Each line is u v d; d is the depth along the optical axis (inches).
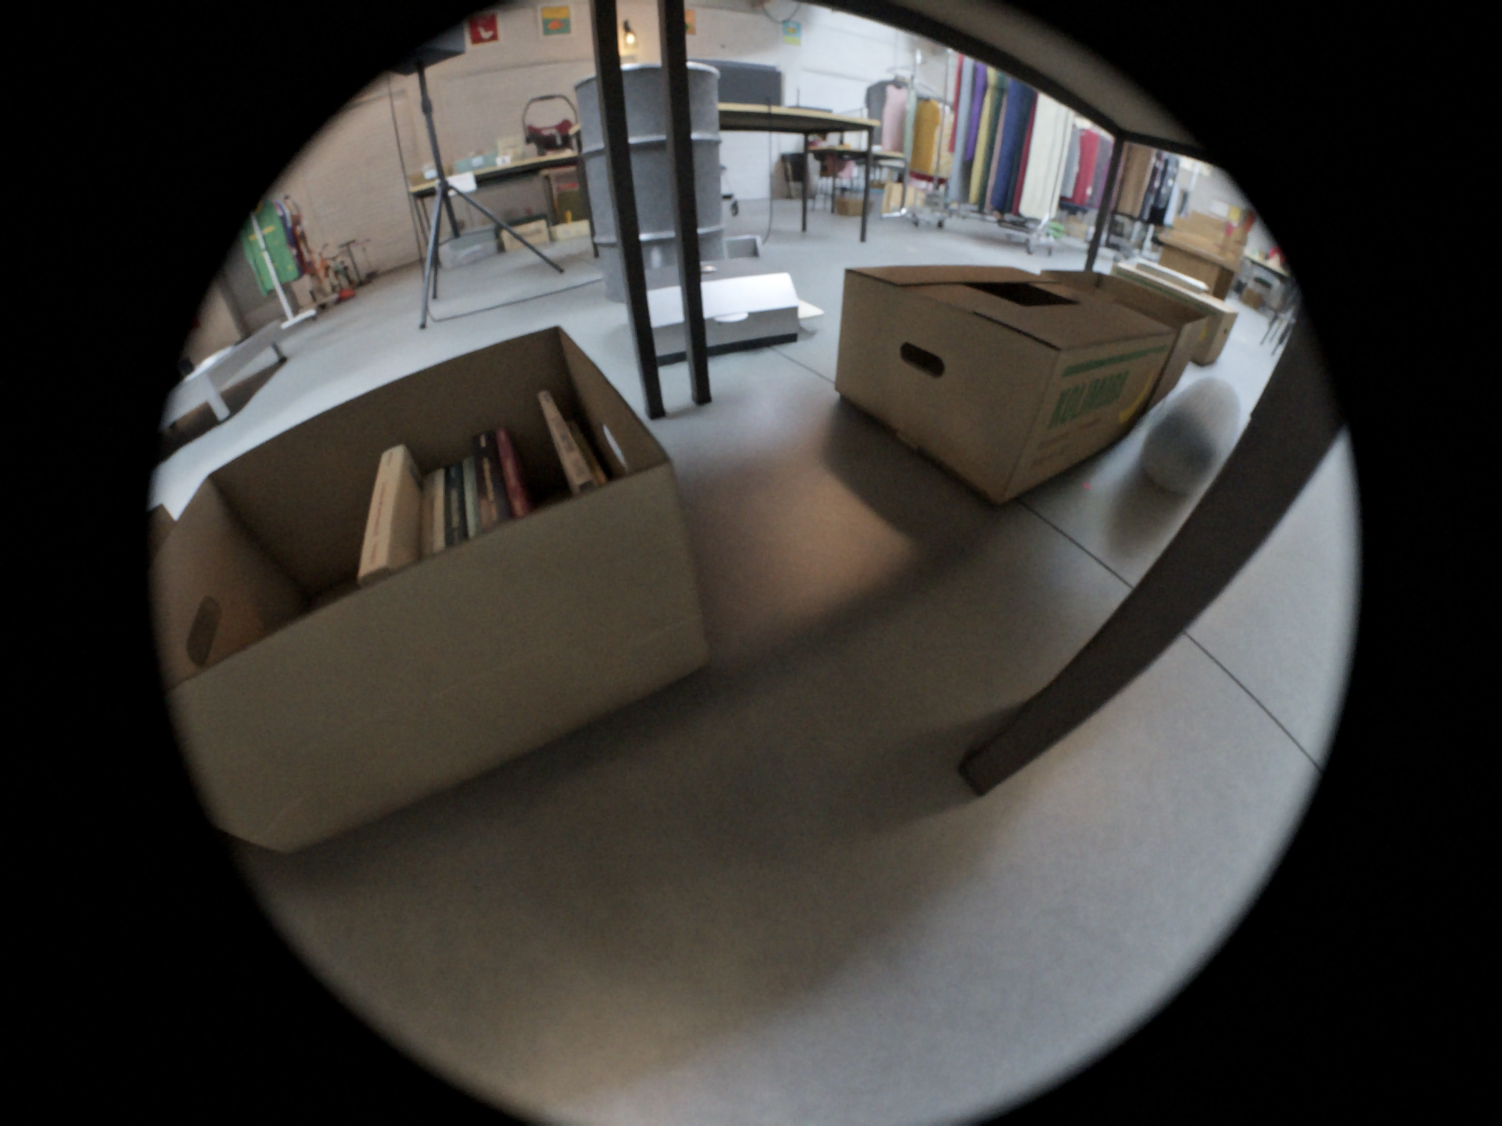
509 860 11.36
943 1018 8.19
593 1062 7.50
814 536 21.30
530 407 20.47
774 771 13.65
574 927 10.16
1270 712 12.76
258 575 14.63
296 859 9.95
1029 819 11.89
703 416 29.89
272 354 75.07
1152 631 6.19
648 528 10.76
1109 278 40.45
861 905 10.66
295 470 15.03
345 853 10.58
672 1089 7.14
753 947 9.97
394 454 16.34
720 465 25.63
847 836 12.11
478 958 9.14
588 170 43.15
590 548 10.16
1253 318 117.17
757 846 12.00
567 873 11.25
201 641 12.15
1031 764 13.18
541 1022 8.12
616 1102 6.75
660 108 36.29
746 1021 8.54
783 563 20.10
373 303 93.48
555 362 19.74
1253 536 4.24
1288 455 3.48
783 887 11.14
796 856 11.76
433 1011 7.73
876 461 25.73
